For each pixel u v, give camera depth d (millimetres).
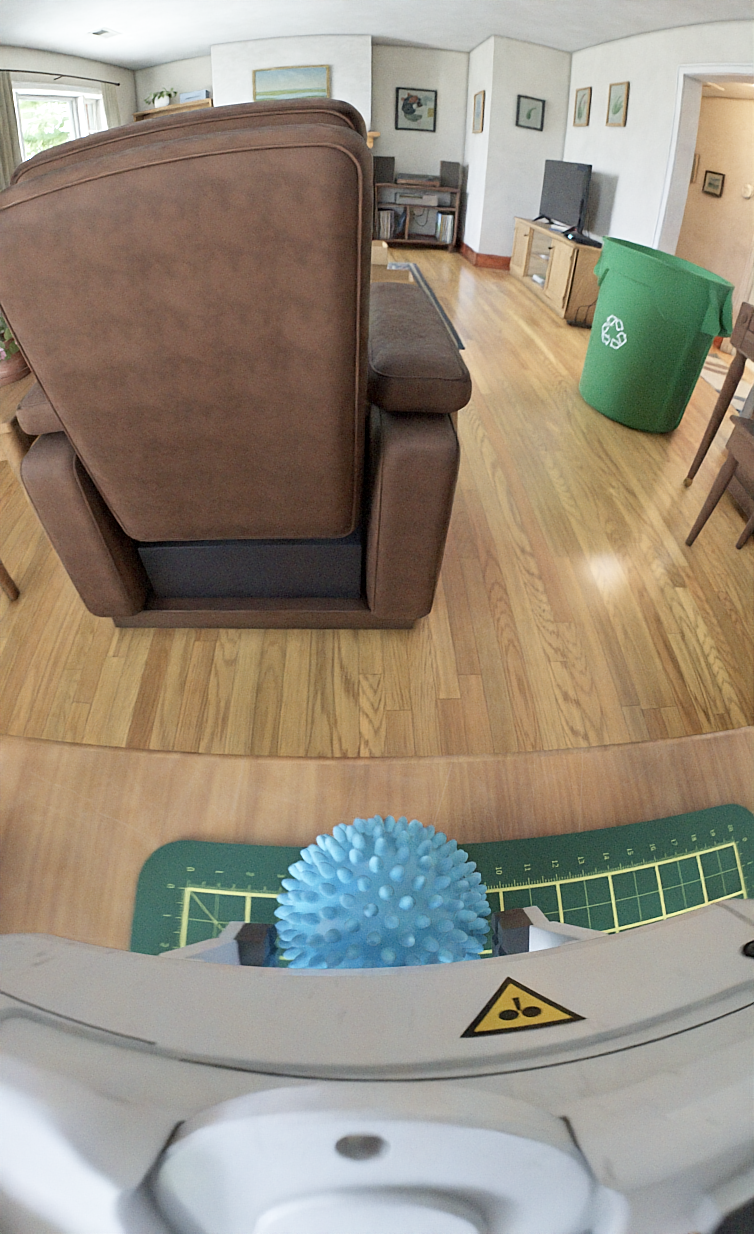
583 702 1074
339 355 583
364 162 363
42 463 787
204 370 592
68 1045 57
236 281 475
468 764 216
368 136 3218
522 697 1088
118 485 798
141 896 174
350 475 808
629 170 2132
